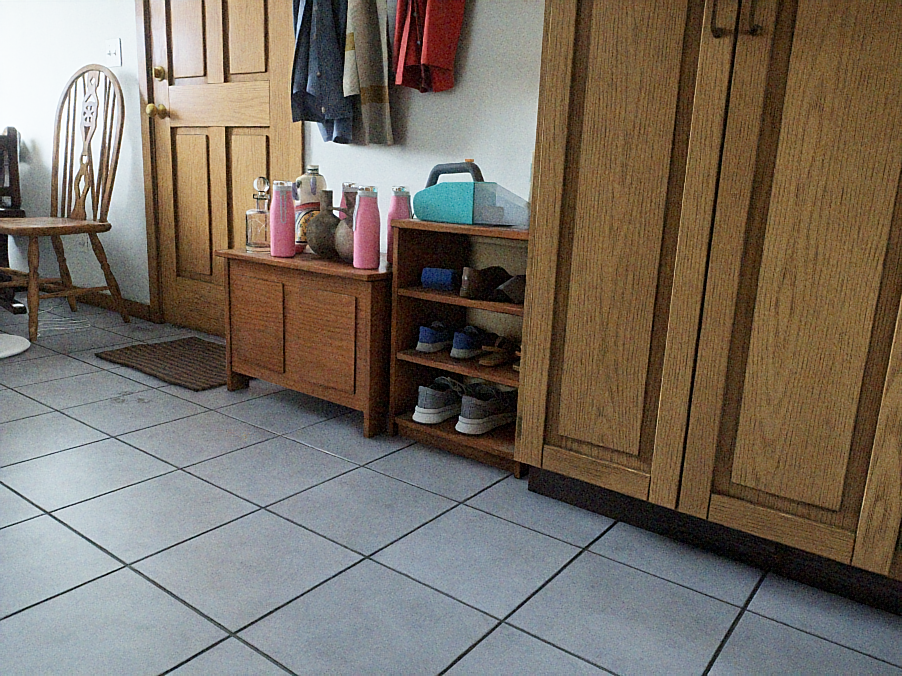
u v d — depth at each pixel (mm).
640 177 1317
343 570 1325
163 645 1095
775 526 1266
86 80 3295
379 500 1606
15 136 3135
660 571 1365
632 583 1320
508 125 2008
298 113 2280
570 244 1431
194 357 2683
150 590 1232
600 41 1323
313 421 2084
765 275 1213
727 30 1188
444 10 1976
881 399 1144
